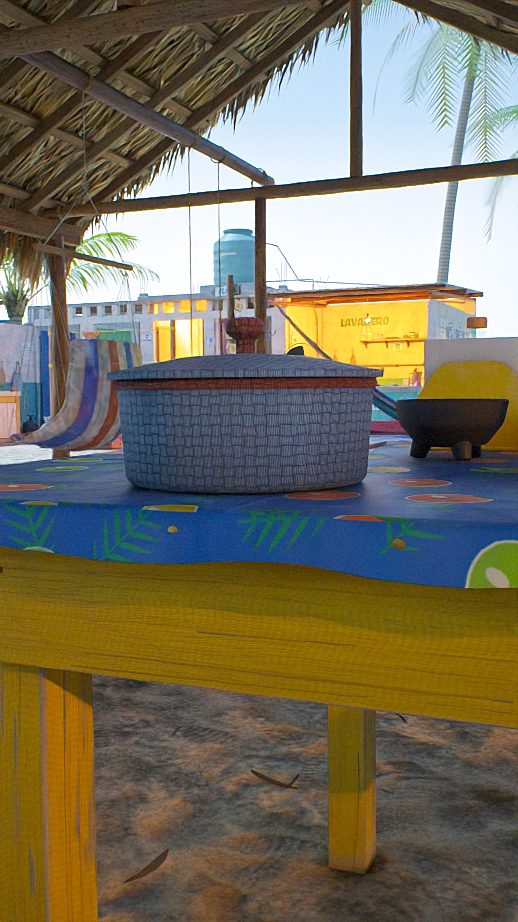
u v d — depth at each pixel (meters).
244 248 15.045
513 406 0.973
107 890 1.483
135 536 0.534
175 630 0.607
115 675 0.628
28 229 8.167
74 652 0.640
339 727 1.513
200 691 2.460
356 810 1.512
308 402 0.585
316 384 0.583
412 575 0.468
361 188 7.406
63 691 0.702
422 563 0.467
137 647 0.620
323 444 0.595
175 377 0.576
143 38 6.808
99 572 0.627
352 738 1.506
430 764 1.975
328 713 1.519
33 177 8.051
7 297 17.344
